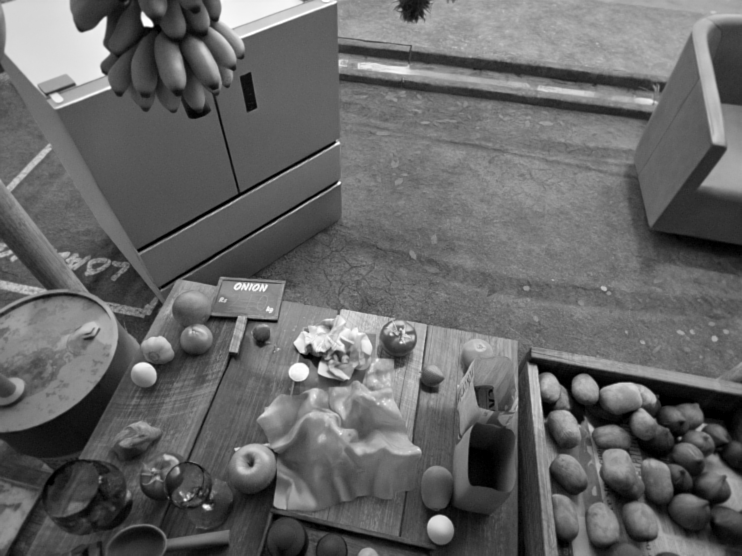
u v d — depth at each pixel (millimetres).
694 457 853
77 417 955
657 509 833
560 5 3705
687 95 2022
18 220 1066
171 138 1371
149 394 878
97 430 834
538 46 3276
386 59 3259
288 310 999
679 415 909
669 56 3233
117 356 1015
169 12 545
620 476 782
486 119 2839
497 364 805
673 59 3208
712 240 2246
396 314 1967
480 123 2813
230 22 1391
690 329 1944
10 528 923
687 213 2039
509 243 2223
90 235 2211
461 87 2963
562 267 2138
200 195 1578
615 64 3145
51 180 2444
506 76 3149
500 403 847
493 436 747
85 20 554
